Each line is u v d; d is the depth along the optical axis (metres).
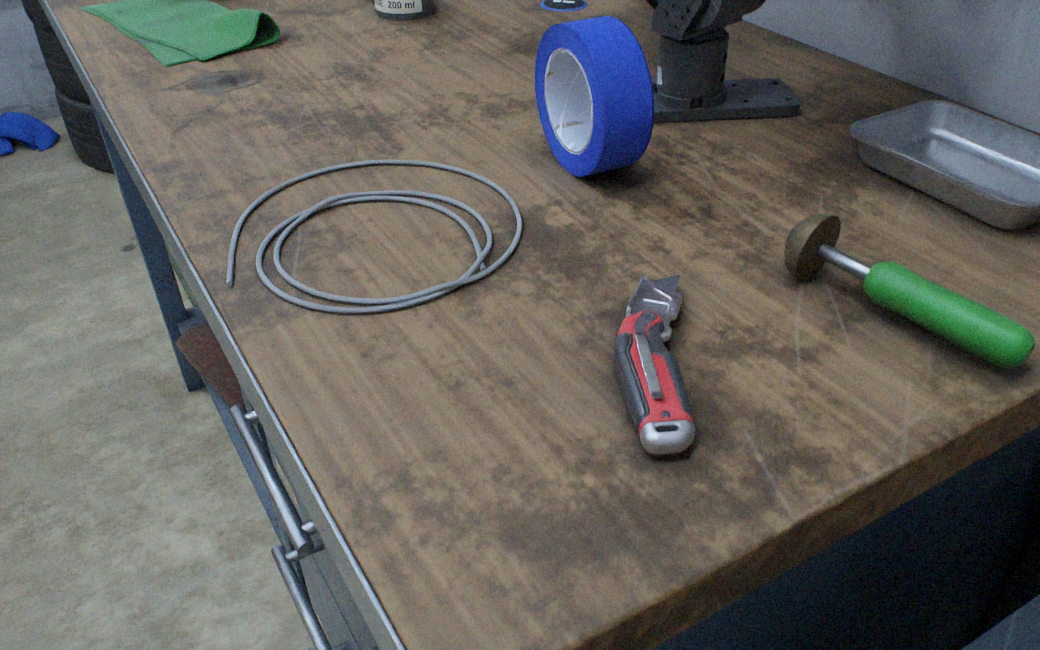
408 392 0.493
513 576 0.391
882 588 0.689
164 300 1.741
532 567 0.395
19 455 1.732
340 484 0.437
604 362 0.513
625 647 0.388
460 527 0.414
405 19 1.036
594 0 1.096
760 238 0.626
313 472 0.444
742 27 1.007
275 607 1.443
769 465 0.445
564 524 0.415
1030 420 0.510
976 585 0.827
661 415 0.448
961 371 0.504
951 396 0.487
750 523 0.415
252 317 0.552
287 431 0.469
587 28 0.641
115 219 2.496
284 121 0.800
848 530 0.452
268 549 1.540
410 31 1.004
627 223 0.645
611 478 0.439
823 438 0.461
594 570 0.393
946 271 0.590
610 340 0.530
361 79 0.883
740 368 0.508
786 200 0.671
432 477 0.440
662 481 0.437
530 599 0.381
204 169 0.721
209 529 1.577
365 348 0.526
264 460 0.615
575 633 0.367
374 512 0.422
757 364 0.511
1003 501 0.734
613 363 0.513
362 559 0.399
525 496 0.429
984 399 0.485
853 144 0.751
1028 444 0.690
